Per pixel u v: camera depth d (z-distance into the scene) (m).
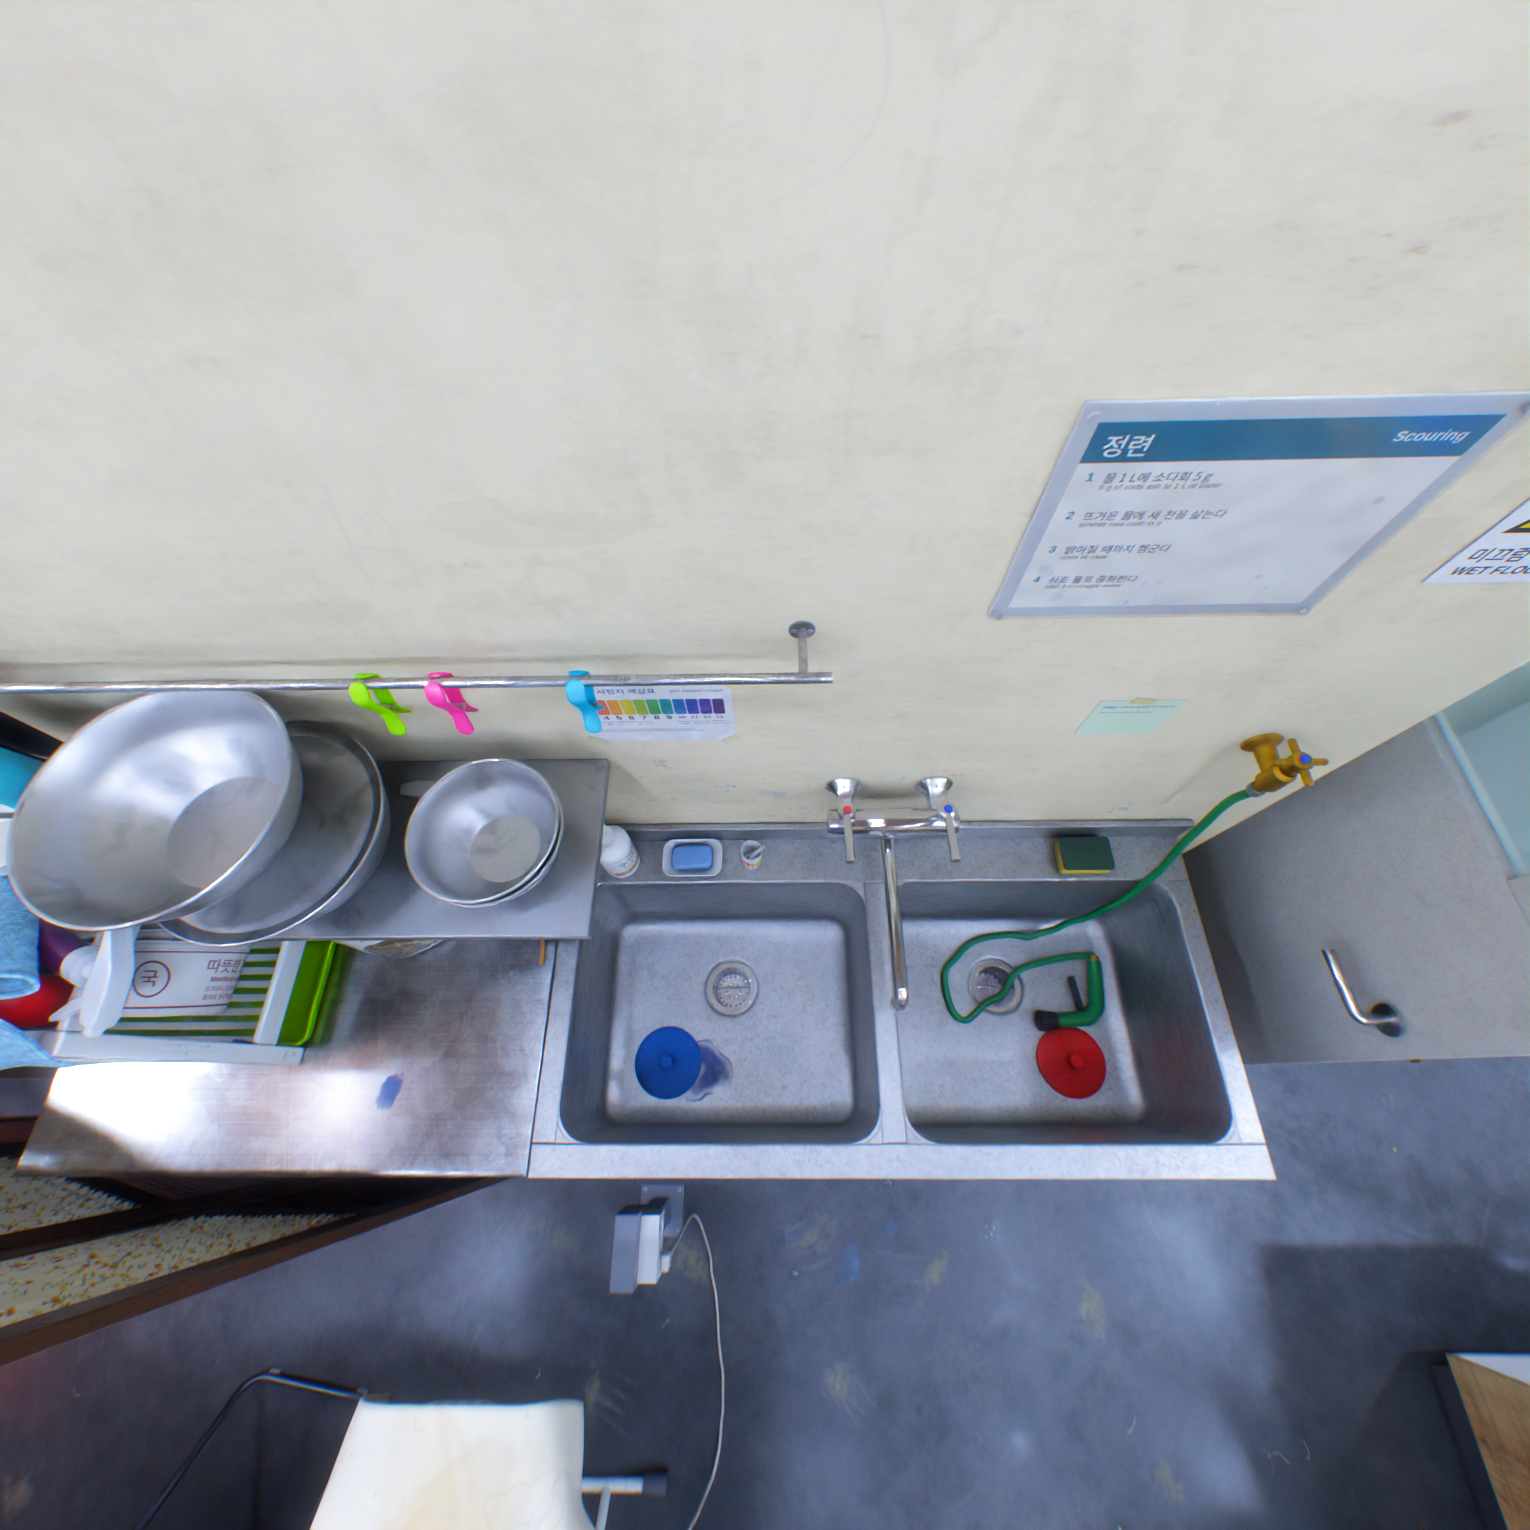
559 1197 1.833
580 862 0.927
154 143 0.344
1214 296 0.411
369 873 0.853
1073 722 0.901
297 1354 1.697
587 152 0.347
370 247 0.386
